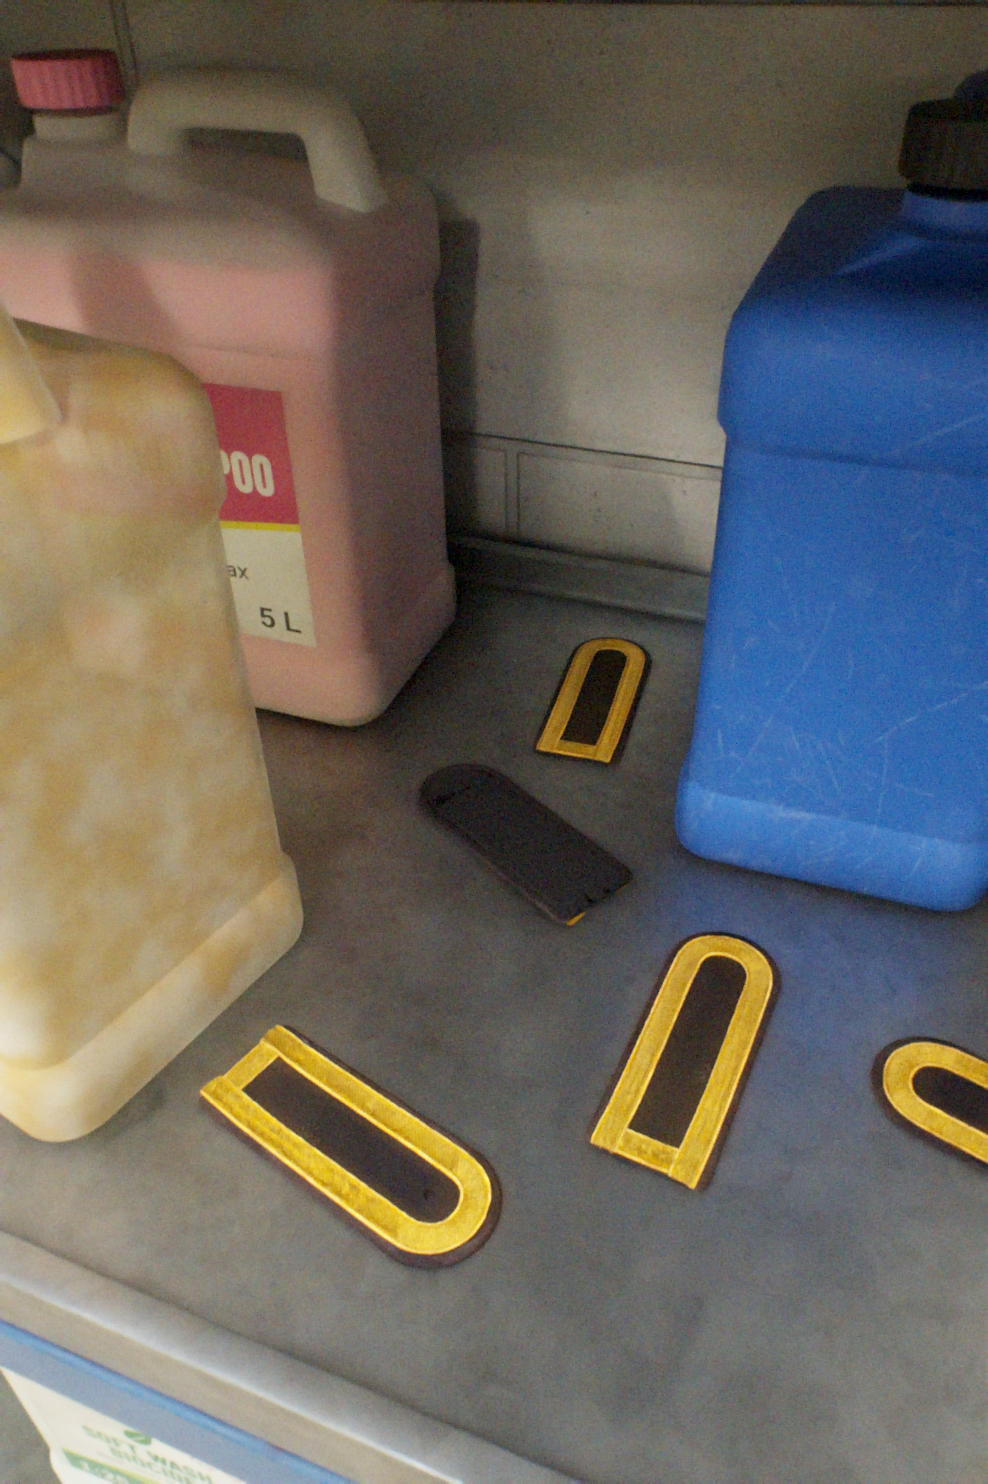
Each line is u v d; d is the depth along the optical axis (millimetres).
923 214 336
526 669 609
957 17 473
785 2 492
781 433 362
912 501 365
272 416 474
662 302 586
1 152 583
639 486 651
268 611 540
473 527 710
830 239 395
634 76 530
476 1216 355
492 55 548
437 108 572
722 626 418
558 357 624
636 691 587
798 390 352
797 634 407
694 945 443
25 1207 364
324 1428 293
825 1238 351
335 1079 396
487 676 604
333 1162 371
